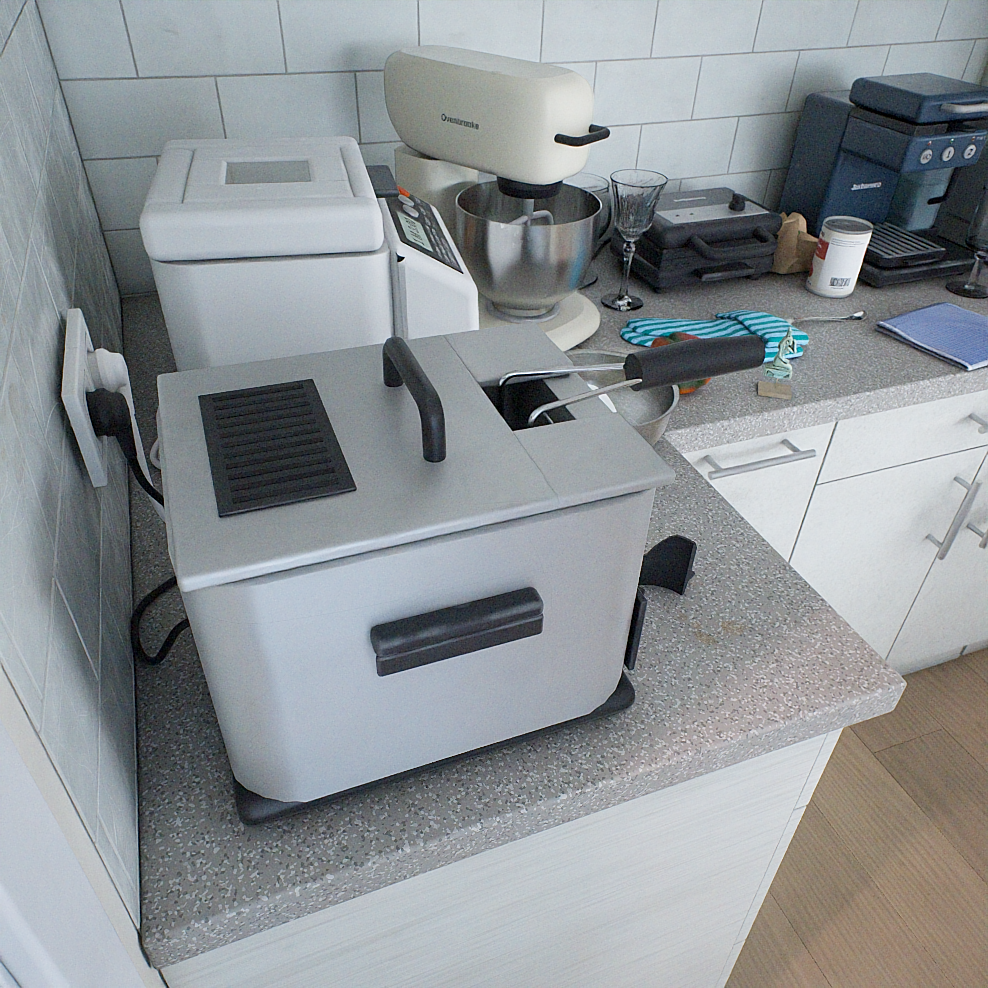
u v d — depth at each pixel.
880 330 1.231
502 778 0.607
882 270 1.342
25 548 0.433
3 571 0.387
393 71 1.082
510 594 0.505
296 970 0.621
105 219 1.196
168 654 0.695
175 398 0.560
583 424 0.547
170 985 0.568
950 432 1.271
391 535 0.452
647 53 1.340
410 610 0.486
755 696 0.675
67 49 1.067
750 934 1.406
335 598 0.458
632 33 1.313
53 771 0.408
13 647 0.379
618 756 0.625
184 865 0.549
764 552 0.821
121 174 1.170
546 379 0.618
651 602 0.759
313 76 1.184
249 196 0.742
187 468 0.495
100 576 0.625
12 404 0.470
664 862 0.755
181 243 0.711
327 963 0.632
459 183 1.163
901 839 1.554
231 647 0.461
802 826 1.567
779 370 1.054
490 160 1.034
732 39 1.379
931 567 1.500
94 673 0.533
